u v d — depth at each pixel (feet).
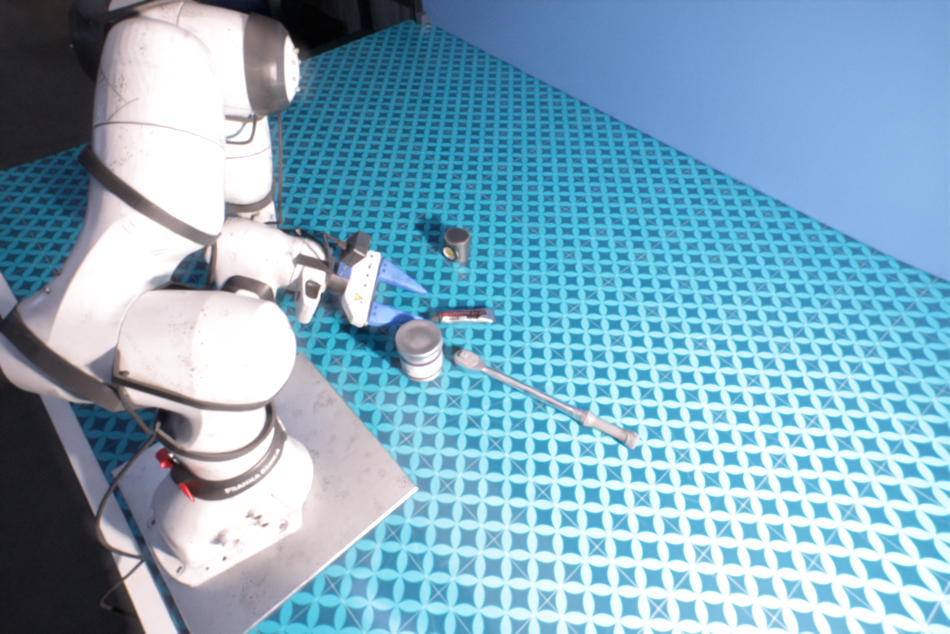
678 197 3.810
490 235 3.607
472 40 5.235
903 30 2.862
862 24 2.947
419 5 5.501
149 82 1.518
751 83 3.488
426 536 2.397
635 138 4.261
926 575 2.301
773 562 2.314
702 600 2.226
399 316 2.928
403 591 2.262
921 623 2.202
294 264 2.698
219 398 1.557
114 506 2.514
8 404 6.030
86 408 2.826
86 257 1.499
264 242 2.657
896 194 3.220
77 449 2.694
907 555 2.341
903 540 2.376
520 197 3.846
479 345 3.038
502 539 2.385
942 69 2.843
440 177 4.004
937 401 2.787
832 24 3.029
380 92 4.752
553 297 3.255
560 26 4.373
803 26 3.124
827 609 2.209
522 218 3.707
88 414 2.804
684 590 2.250
